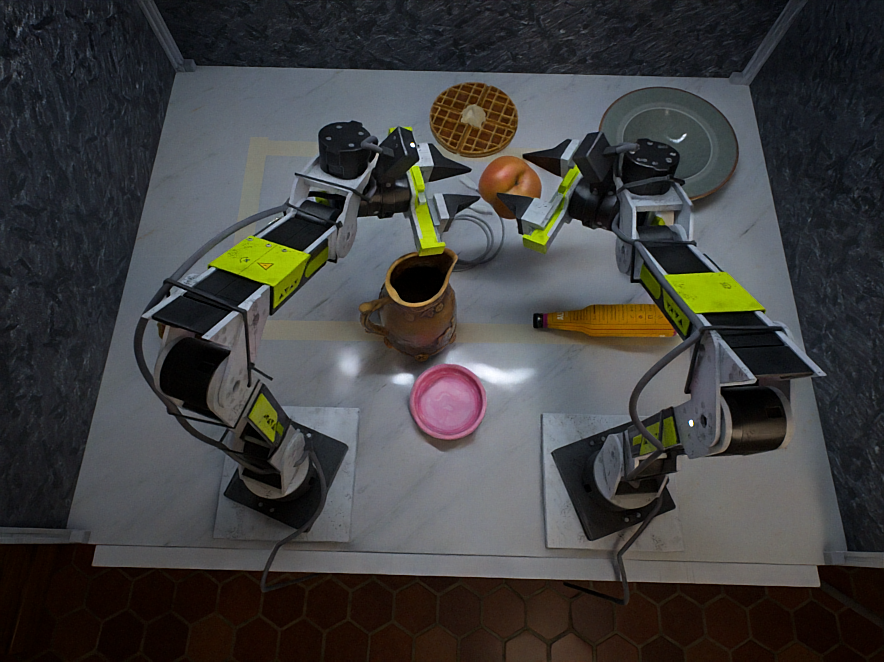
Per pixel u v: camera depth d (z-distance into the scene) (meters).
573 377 0.935
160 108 1.099
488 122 1.096
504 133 1.087
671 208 0.651
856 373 0.835
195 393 0.483
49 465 0.810
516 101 1.136
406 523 0.854
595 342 0.957
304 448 0.778
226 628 1.616
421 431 0.903
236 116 1.120
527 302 0.982
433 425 0.897
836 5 0.900
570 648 1.602
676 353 0.486
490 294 0.987
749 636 1.615
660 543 0.832
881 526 0.781
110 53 0.931
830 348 0.892
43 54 0.776
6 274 0.720
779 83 1.047
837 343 0.876
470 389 0.918
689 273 0.576
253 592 1.649
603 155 0.655
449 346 0.953
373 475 0.879
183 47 1.123
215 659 1.589
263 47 1.117
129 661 1.587
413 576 1.666
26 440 0.763
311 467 0.814
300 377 0.933
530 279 0.998
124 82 0.973
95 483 0.873
